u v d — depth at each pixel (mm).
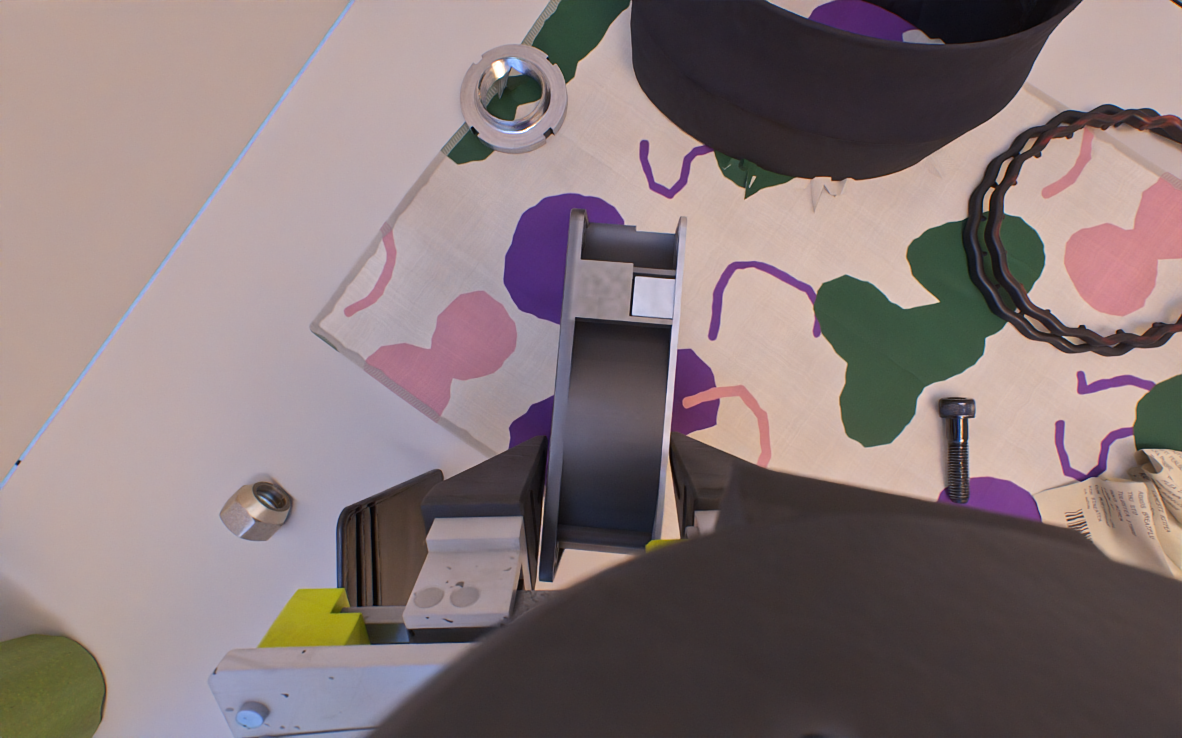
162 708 291
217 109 271
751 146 264
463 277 291
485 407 289
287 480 292
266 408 294
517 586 131
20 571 296
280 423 293
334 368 293
